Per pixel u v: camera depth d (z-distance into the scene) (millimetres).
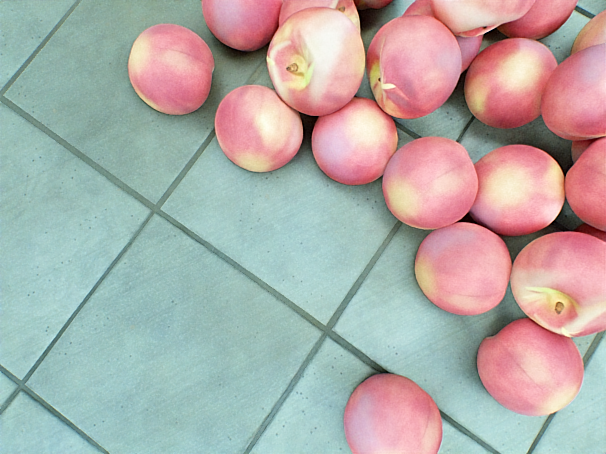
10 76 401
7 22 408
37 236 378
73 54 401
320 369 353
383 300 360
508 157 308
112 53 400
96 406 355
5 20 409
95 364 360
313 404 350
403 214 313
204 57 339
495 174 308
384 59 286
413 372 351
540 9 329
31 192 383
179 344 360
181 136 387
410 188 297
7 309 369
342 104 302
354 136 313
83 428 353
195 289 366
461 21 278
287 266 367
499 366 294
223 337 360
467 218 368
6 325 368
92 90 396
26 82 399
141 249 372
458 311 308
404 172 300
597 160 276
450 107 383
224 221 375
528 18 337
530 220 304
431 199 293
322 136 324
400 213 315
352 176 331
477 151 376
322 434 346
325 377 352
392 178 309
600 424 341
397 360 353
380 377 311
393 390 294
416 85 283
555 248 268
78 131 391
